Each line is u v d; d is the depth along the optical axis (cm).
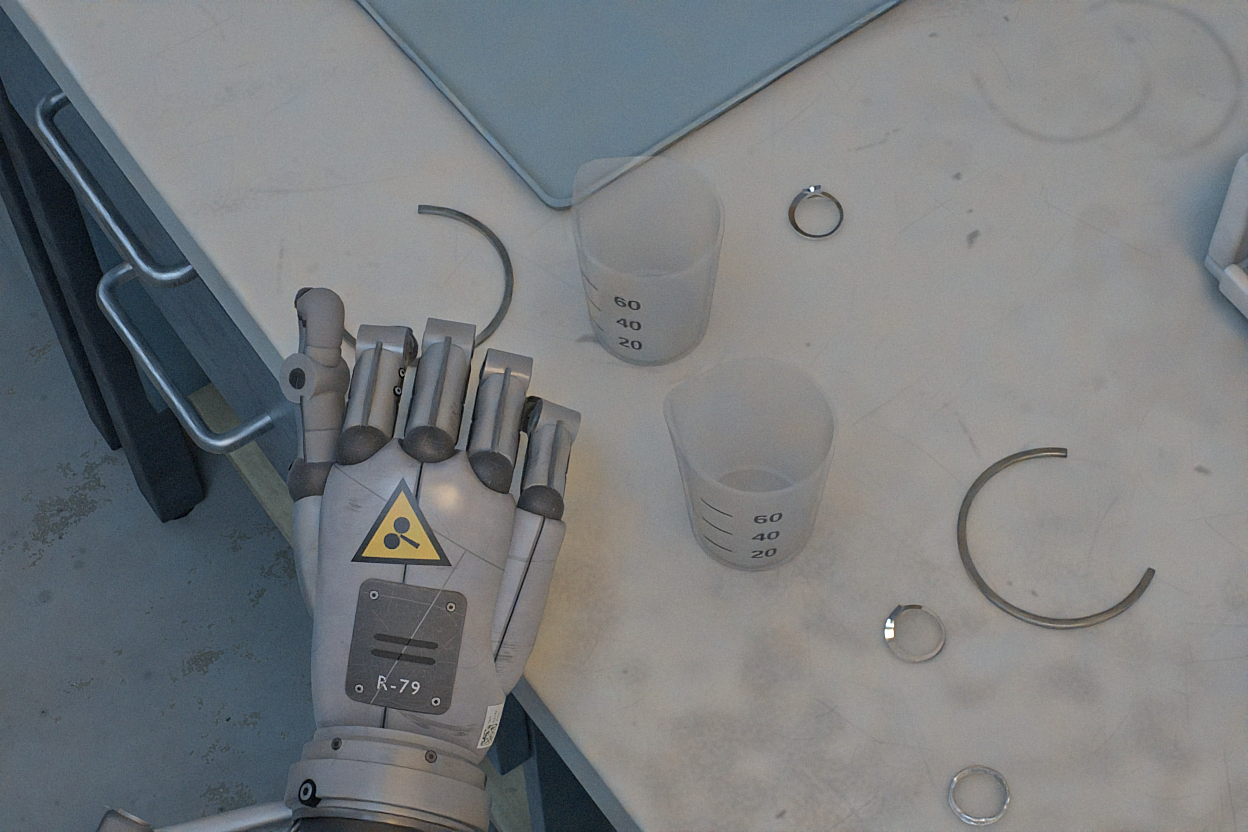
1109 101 95.1
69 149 109.1
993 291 90.8
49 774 178.5
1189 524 85.6
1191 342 89.4
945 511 86.1
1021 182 93.3
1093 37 96.8
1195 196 92.7
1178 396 88.3
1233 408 87.9
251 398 120.7
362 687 76.3
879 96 95.5
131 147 95.3
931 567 85.1
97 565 187.2
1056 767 81.1
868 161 93.9
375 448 76.7
